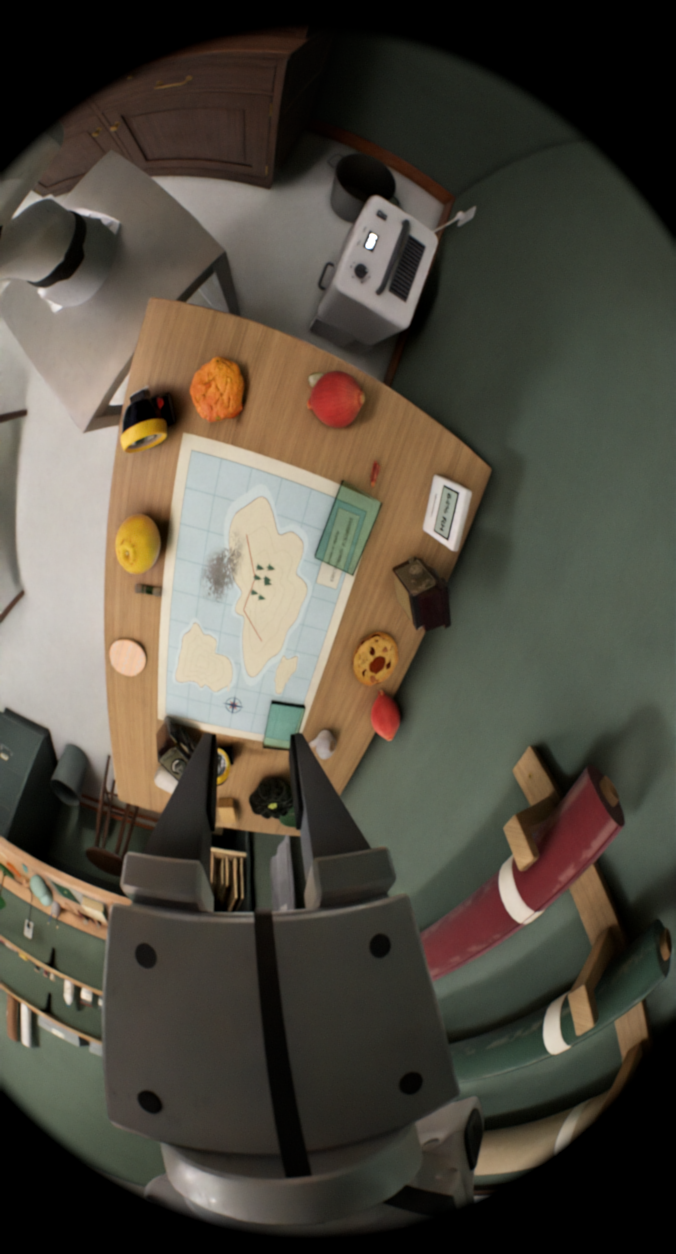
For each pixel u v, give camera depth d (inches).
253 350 14.79
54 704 61.78
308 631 23.86
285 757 29.91
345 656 25.56
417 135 13.91
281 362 15.40
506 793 15.43
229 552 20.13
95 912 42.97
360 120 14.17
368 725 29.79
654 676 7.60
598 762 10.03
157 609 20.95
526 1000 8.22
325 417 15.47
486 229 18.95
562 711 12.96
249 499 18.83
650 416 6.94
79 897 43.56
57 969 35.76
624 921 5.27
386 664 25.39
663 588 7.37
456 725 21.08
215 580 20.76
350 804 33.15
